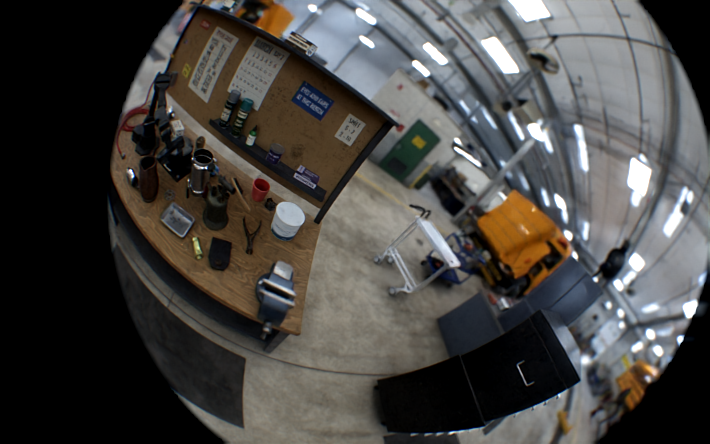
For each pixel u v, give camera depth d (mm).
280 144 796
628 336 5175
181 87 323
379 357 1389
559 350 468
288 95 682
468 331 1985
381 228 3449
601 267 2313
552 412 1330
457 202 9015
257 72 556
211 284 347
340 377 979
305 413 520
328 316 1419
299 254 811
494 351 705
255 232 669
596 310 10356
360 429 609
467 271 3262
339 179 980
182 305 393
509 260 4262
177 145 275
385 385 964
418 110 5710
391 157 6387
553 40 3003
